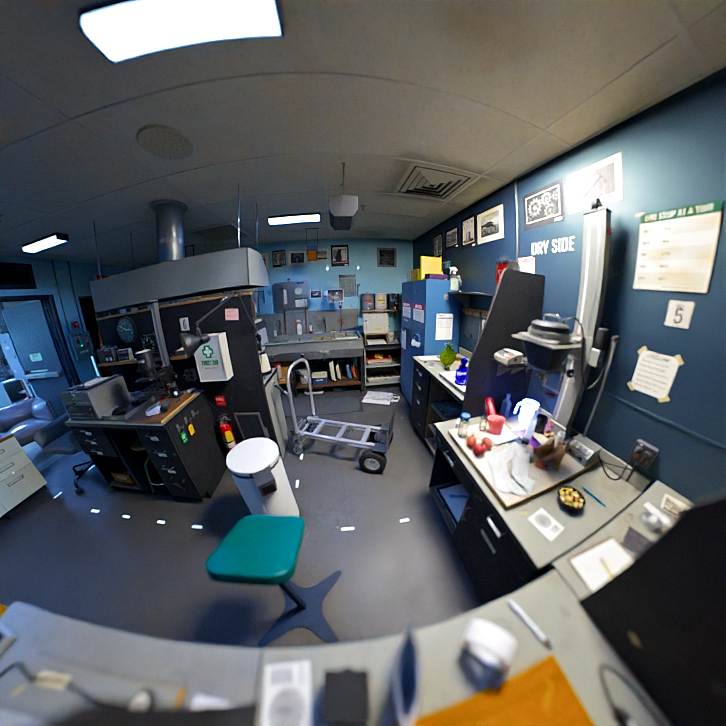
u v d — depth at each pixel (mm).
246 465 1059
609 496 617
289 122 748
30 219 644
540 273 1217
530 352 878
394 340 3637
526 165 999
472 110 657
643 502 465
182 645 223
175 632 527
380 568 1044
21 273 995
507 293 1175
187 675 178
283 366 3384
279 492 1179
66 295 1525
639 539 356
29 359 1379
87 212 885
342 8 271
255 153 949
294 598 710
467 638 253
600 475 737
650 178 443
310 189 1573
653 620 142
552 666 185
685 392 457
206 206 1473
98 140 452
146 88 354
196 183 1089
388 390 3665
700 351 404
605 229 640
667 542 168
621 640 171
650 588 167
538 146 793
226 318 1514
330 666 244
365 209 2154
